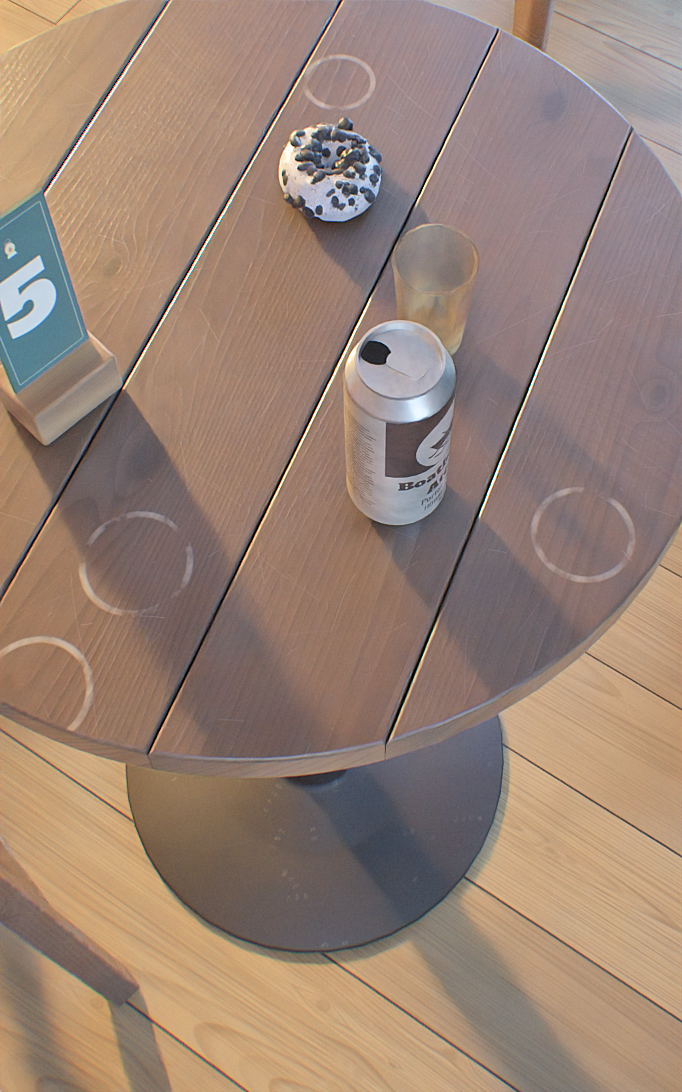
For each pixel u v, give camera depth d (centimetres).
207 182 105.2
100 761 190.3
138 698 85.3
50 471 93.0
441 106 109.1
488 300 100.0
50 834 185.5
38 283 85.6
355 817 183.8
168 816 185.0
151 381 96.5
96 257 101.7
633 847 185.1
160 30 112.8
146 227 103.0
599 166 106.2
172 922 180.1
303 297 100.1
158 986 176.3
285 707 85.1
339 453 93.8
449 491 92.4
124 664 86.4
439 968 177.6
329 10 114.1
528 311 99.6
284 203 104.2
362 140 103.2
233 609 88.2
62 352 92.3
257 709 85.0
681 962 178.2
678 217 103.9
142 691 85.6
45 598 88.5
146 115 108.4
